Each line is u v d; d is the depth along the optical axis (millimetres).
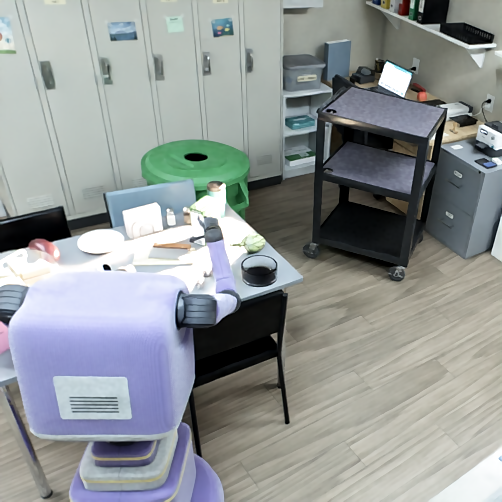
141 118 3650
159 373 1642
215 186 2730
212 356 2448
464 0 4258
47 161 3420
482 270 4151
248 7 3721
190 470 2192
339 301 3614
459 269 4114
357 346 3317
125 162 3734
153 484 1940
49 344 1538
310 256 3923
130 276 1773
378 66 5008
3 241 2418
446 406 3060
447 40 4503
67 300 1606
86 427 1681
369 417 2918
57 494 2346
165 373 1655
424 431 2903
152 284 1733
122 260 2449
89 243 2480
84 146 3513
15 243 2453
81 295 1638
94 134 3514
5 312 1618
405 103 3643
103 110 3473
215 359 2438
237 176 3238
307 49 4598
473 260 4238
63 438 1690
